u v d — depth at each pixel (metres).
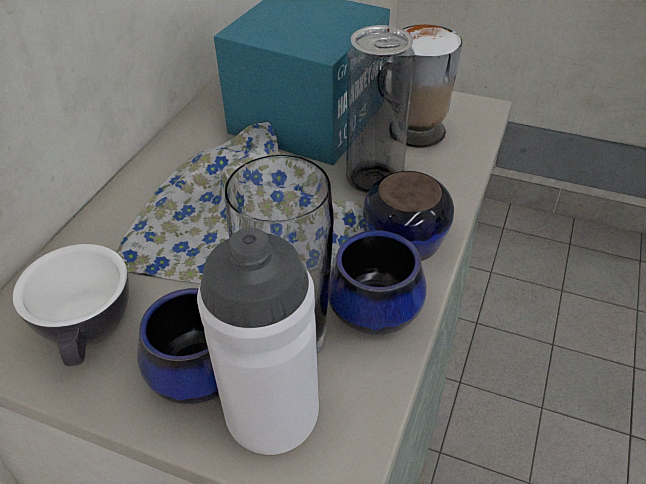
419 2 1.736
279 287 0.373
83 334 0.529
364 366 0.548
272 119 0.748
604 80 1.691
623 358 1.628
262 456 0.490
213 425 0.510
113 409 0.522
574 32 1.638
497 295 1.785
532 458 1.439
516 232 1.966
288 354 0.403
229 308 0.371
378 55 0.590
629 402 1.537
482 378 1.591
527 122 1.855
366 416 0.514
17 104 0.586
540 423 1.501
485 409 1.528
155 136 0.798
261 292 0.370
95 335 0.540
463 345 1.664
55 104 0.631
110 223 0.683
